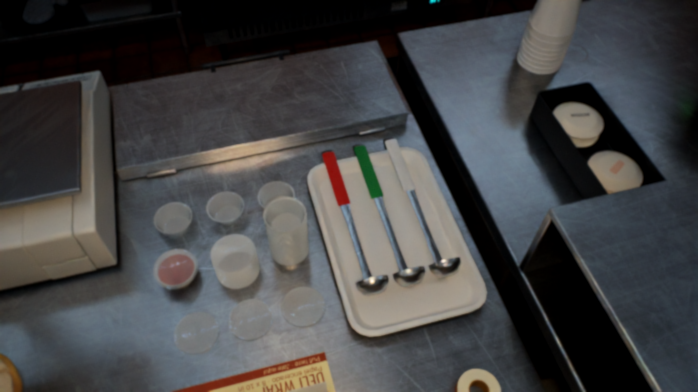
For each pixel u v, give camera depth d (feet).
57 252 2.677
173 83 3.582
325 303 2.807
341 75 3.631
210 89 3.551
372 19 8.928
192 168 3.315
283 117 3.409
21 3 7.914
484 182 3.220
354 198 3.178
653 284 2.245
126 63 8.292
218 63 3.743
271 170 3.309
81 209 2.679
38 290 2.843
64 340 2.688
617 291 2.226
